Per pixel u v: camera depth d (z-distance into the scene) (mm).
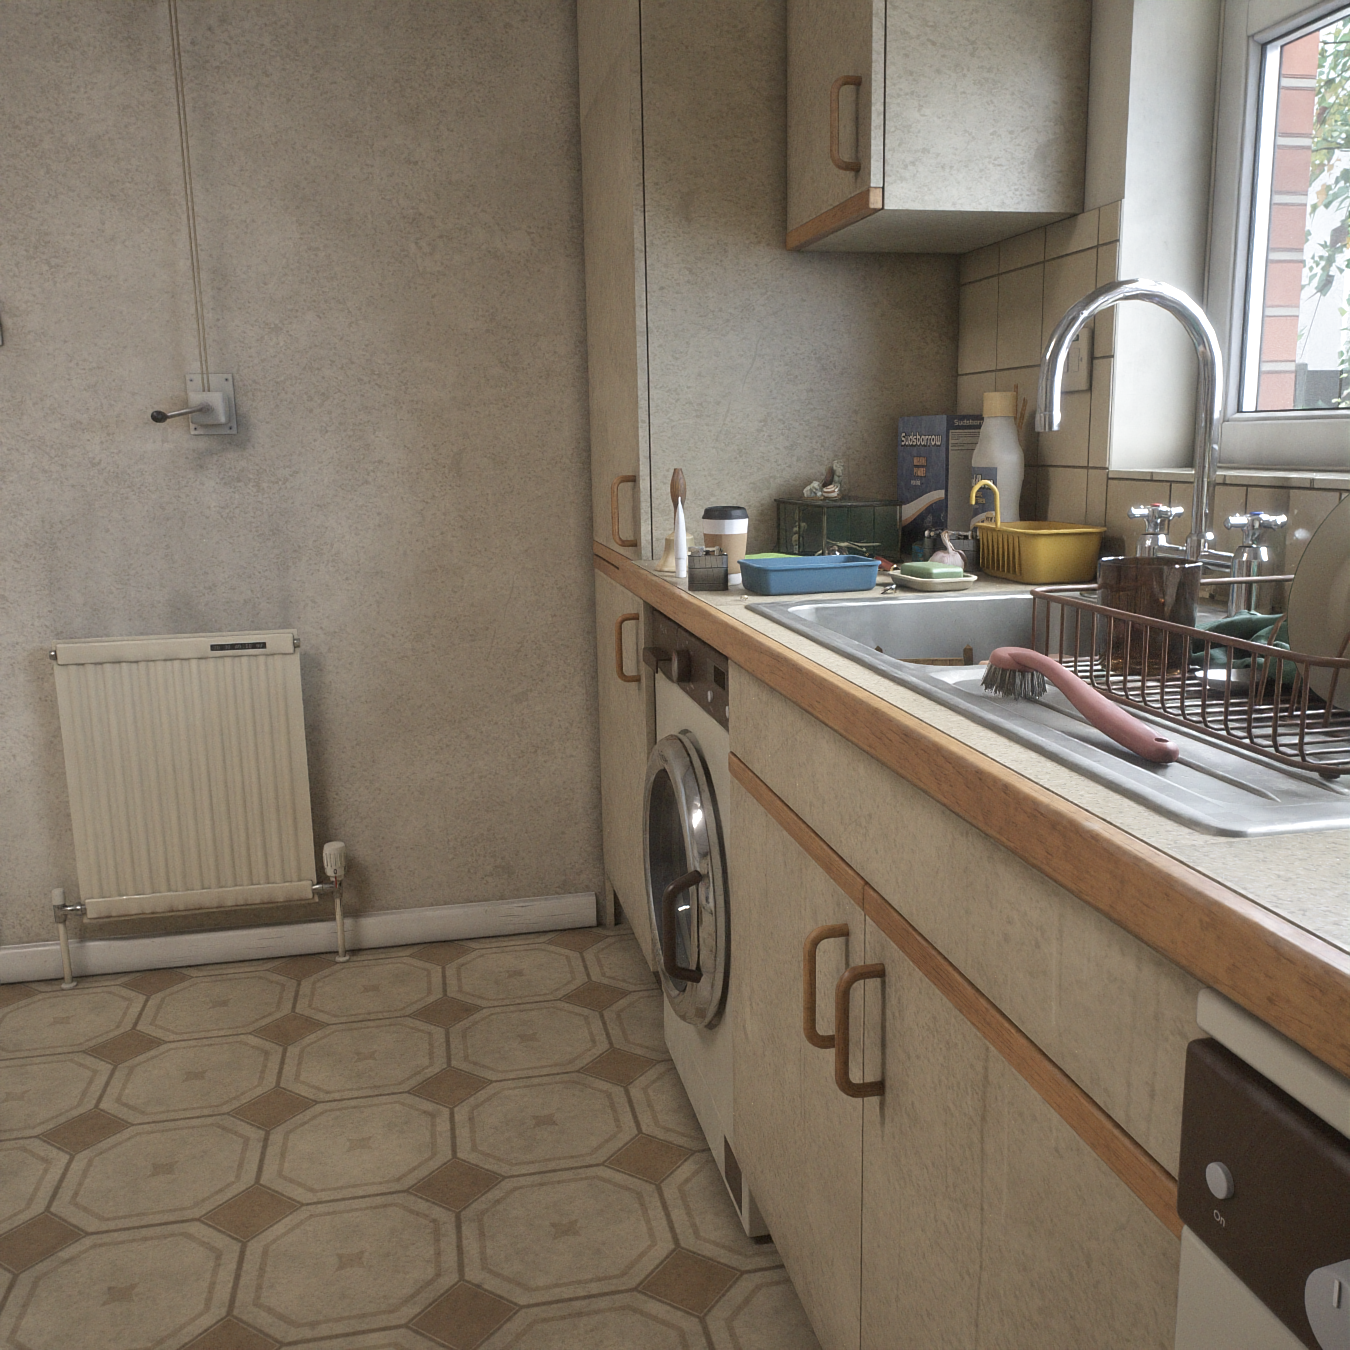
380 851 2772
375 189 2521
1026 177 1747
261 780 2634
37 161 2388
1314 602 822
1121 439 1736
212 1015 2486
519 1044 2343
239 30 2418
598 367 2505
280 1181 1921
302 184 2491
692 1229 1786
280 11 2427
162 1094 2186
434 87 2509
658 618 2099
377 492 2630
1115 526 1728
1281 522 1286
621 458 2292
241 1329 1601
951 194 1729
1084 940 742
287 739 2625
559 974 2647
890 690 1018
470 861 2819
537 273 2616
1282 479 1391
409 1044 2351
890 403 2185
